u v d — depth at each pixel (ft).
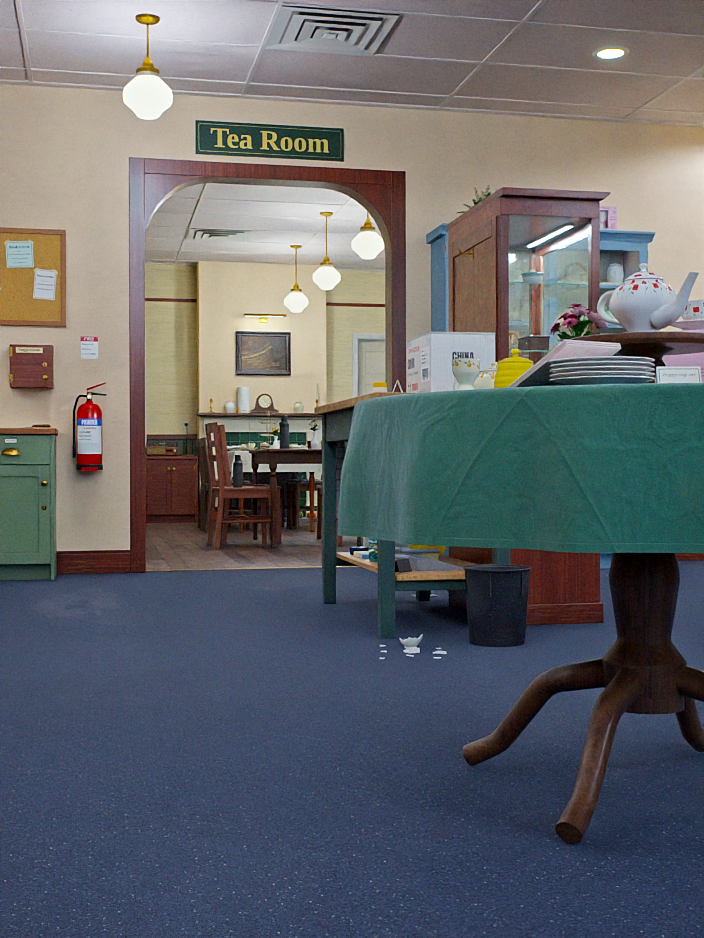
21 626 15.349
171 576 22.049
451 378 14.408
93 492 22.693
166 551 28.281
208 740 9.020
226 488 29.127
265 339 42.441
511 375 7.656
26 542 21.328
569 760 8.386
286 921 5.458
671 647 7.417
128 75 21.891
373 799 7.429
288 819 7.018
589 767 6.725
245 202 32.658
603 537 5.701
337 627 15.176
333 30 19.642
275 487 29.126
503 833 6.742
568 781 7.835
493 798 7.444
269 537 33.463
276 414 42.072
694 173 25.301
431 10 18.819
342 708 10.179
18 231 22.326
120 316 22.787
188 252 40.402
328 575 17.693
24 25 19.428
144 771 8.119
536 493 5.914
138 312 22.813
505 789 7.648
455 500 6.159
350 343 44.206
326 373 44.020
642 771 8.083
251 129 23.249
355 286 44.238
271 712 10.024
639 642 7.384
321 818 7.036
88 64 21.332
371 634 14.550
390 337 24.004
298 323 42.790
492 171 24.351
